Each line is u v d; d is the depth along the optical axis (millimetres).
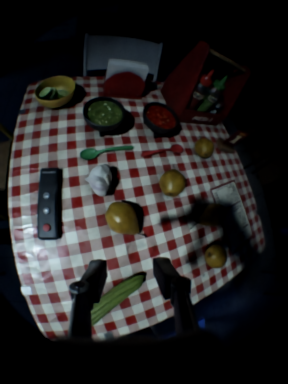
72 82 344
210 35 1799
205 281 332
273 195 1570
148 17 2756
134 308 260
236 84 412
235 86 418
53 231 248
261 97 1460
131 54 589
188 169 428
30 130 306
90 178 286
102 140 366
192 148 463
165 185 331
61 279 235
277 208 1517
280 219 1472
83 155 333
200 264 344
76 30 1105
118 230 264
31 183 274
